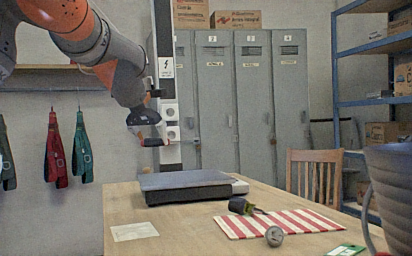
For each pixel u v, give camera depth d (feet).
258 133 11.395
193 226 3.569
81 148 10.990
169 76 6.447
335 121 10.837
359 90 12.775
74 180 11.963
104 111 12.120
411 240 1.232
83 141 11.248
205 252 2.872
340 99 13.764
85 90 11.331
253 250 2.866
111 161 12.191
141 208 4.424
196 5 11.366
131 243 3.186
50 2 3.119
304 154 10.643
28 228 11.718
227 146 11.189
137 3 12.298
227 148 11.190
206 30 11.054
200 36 10.961
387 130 9.911
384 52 10.903
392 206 1.287
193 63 10.981
